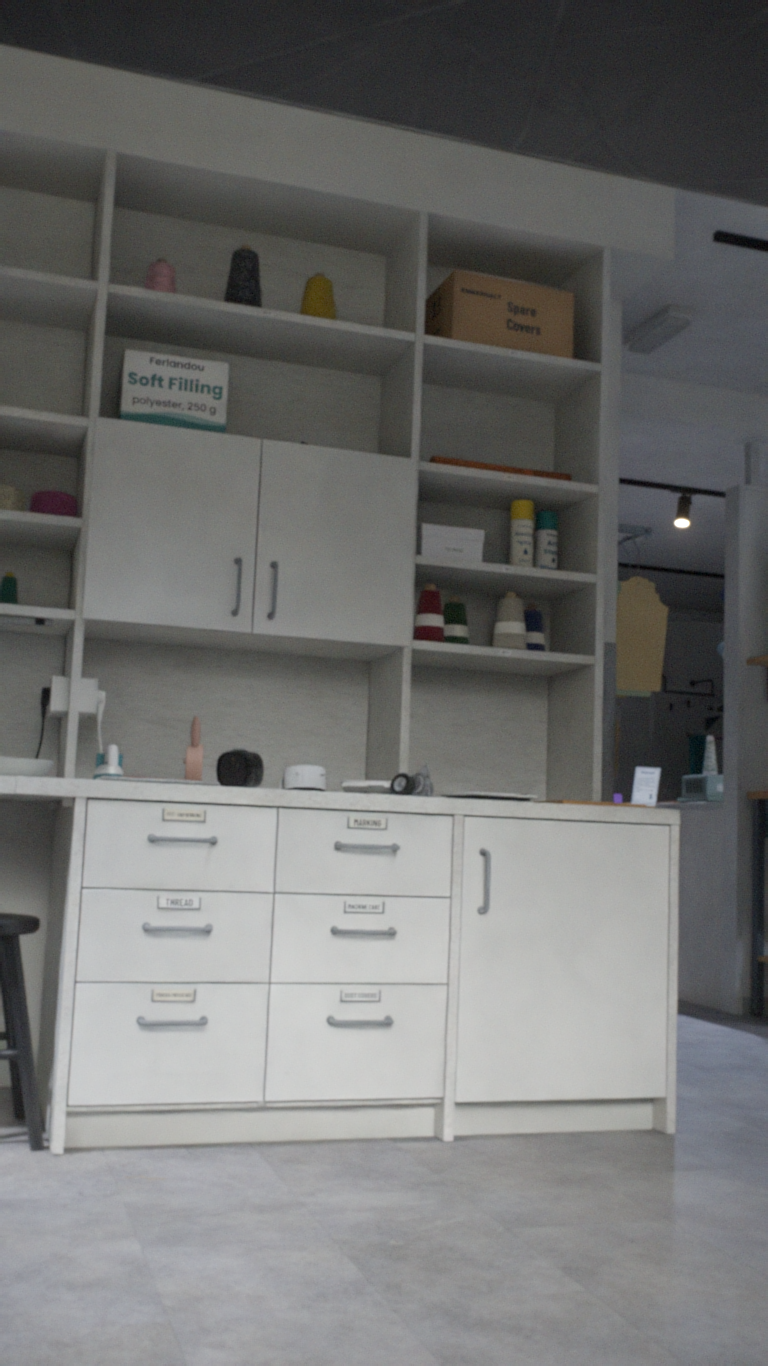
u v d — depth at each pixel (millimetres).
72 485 3359
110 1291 1798
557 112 64
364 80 62
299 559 3203
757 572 5425
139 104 3217
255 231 3579
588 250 3614
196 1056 2629
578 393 3672
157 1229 2087
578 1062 2881
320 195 3364
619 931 2944
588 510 3554
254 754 2964
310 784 2989
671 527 7738
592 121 65
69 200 3433
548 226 3536
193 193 3381
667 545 8196
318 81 62
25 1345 1599
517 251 3637
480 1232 2140
